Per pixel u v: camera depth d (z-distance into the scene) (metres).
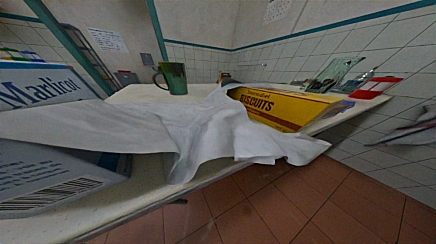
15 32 0.782
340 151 0.842
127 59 2.678
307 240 0.445
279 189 0.638
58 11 1.840
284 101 0.134
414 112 0.535
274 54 1.039
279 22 0.920
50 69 0.055
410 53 0.498
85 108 0.056
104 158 0.063
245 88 0.184
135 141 0.053
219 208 0.537
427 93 0.495
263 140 0.091
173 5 1.004
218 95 0.192
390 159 0.646
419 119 0.499
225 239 0.438
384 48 0.549
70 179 0.053
